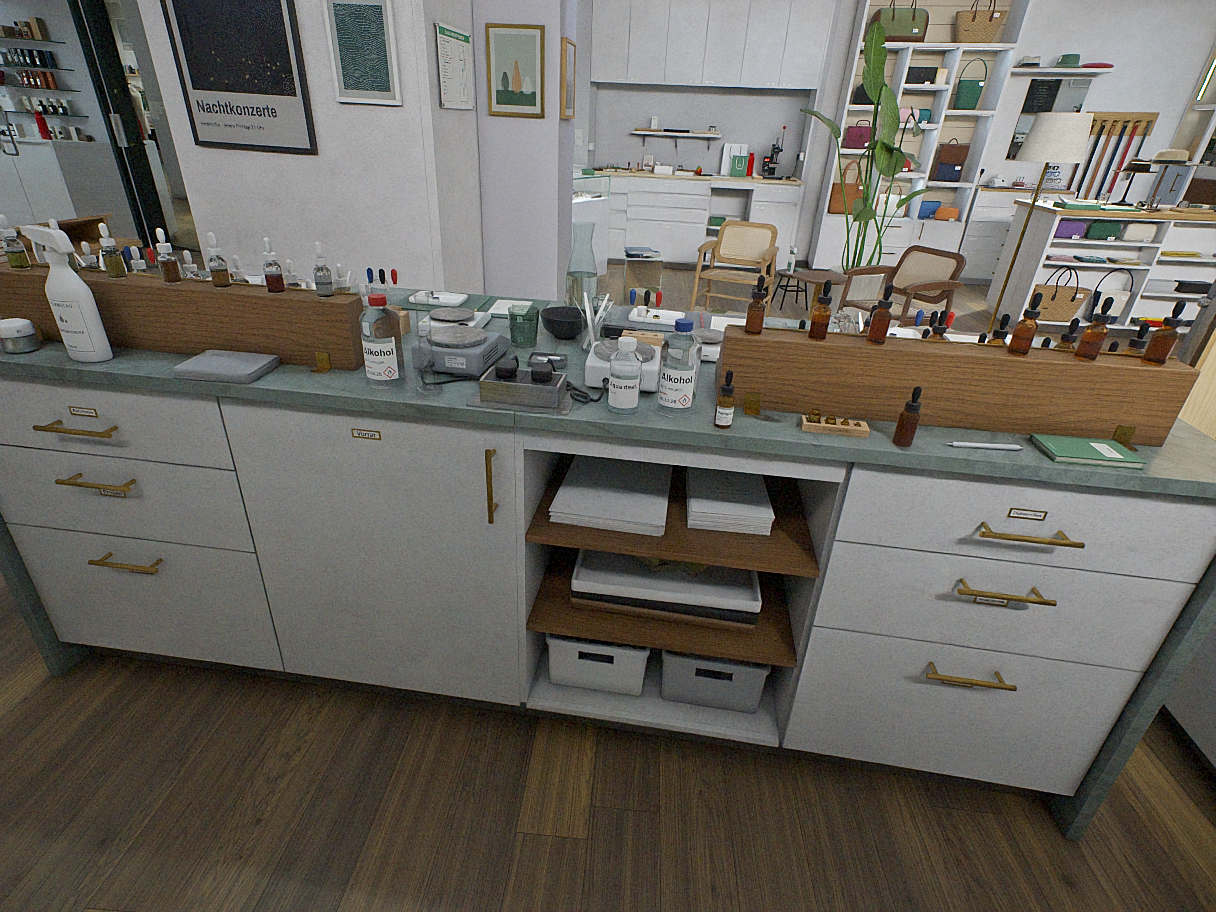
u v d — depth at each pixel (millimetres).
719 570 1604
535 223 3713
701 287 6303
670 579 1564
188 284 1380
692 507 1431
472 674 1601
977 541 1232
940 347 1209
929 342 1235
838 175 6942
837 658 1408
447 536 1417
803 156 6561
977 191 6474
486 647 1552
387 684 1663
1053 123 3927
